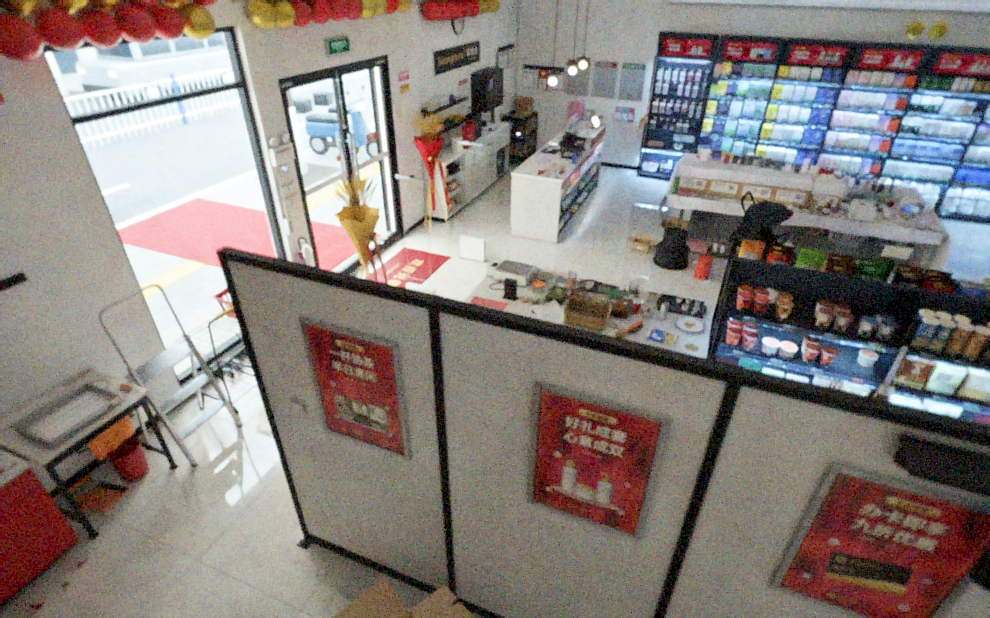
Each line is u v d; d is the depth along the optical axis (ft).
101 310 12.227
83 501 12.108
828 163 27.450
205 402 14.893
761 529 6.397
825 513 5.892
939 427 4.929
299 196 17.380
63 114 10.693
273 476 12.773
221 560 10.964
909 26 22.935
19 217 10.375
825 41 24.261
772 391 5.401
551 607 9.035
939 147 25.162
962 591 5.684
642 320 13.100
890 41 24.930
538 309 13.811
